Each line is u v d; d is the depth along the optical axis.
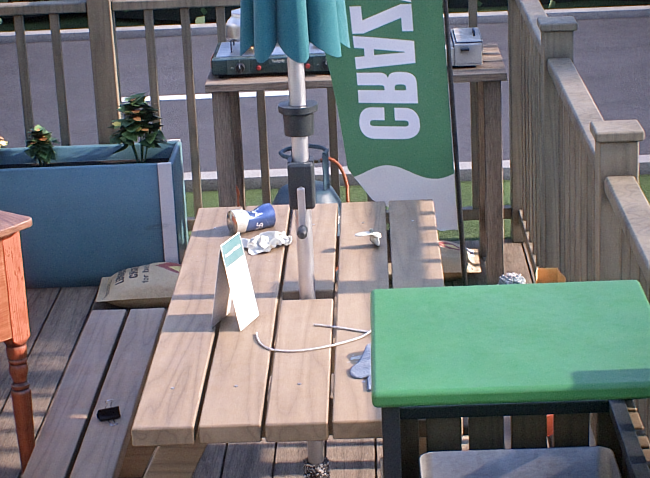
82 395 4.374
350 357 3.750
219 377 3.677
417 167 5.109
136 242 6.466
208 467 4.974
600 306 3.172
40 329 6.117
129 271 6.287
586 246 4.573
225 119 6.080
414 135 5.082
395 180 5.142
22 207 6.435
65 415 4.259
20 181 6.405
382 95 5.092
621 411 3.266
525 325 3.099
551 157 5.338
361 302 4.074
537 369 2.903
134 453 4.907
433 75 5.012
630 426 3.200
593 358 2.937
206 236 4.613
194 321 4.005
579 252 4.742
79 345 4.707
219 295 3.955
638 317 3.110
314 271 4.302
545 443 3.379
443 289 3.299
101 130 6.680
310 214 4.077
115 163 6.633
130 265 6.494
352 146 5.171
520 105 6.614
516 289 3.280
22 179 6.402
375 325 3.134
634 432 3.174
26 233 6.465
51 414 4.269
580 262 4.727
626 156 3.998
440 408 3.329
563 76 4.997
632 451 3.098
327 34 3.869
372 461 4.962
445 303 3.225
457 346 3.018
